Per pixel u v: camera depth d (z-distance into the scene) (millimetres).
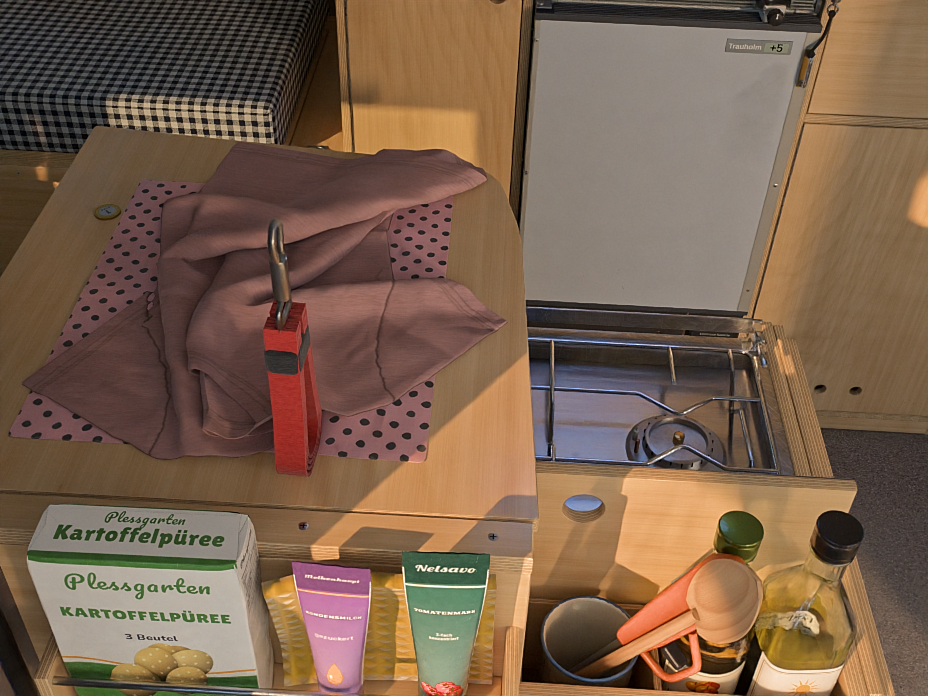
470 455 746
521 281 898
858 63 1681
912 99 1716
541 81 1694
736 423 1019
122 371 795
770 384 1031
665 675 800
